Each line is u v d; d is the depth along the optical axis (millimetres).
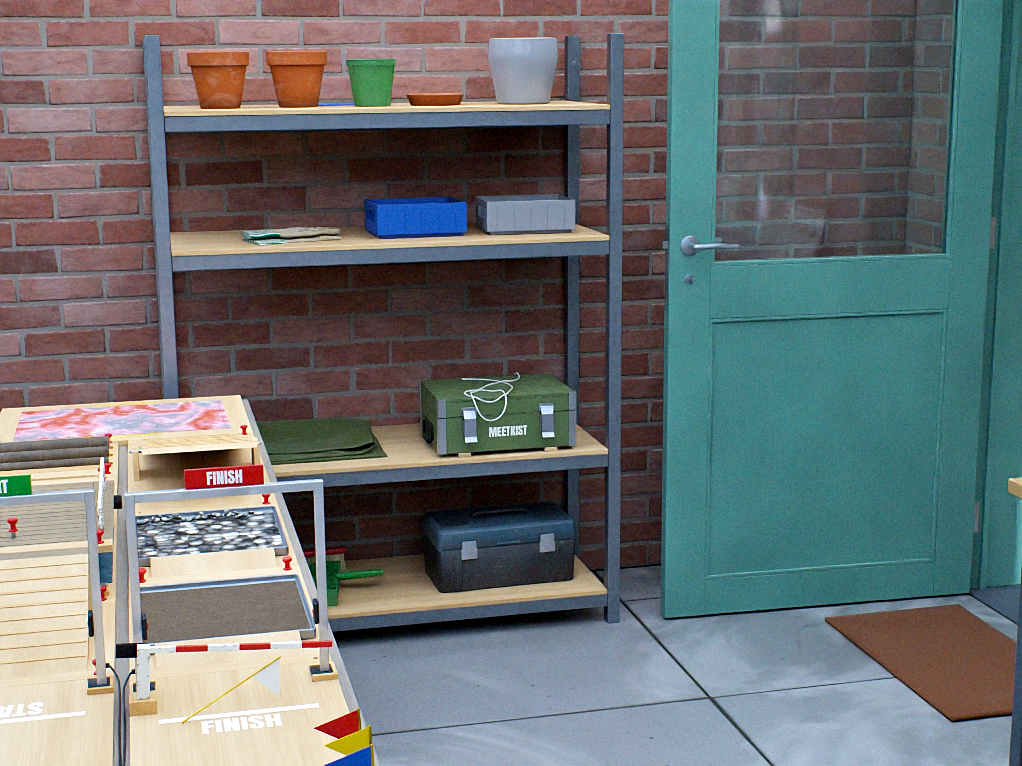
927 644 4091
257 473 1988
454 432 4080
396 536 4552
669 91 4014
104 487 2672
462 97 4340
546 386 4212
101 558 2553
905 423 4333
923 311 4267
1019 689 3175
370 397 4447
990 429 4428
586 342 4571
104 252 4188
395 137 4314
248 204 4255
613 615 4275
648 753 3479
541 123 3952
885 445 4334
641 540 4745
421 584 4308
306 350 4376
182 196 4208
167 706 1967
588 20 4381
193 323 4287
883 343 4269
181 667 2094
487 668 3971
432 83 4309
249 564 2507
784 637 4168
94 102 4105
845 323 4234
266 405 4380
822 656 4034
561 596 4226
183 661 2106
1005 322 4383
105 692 2009
